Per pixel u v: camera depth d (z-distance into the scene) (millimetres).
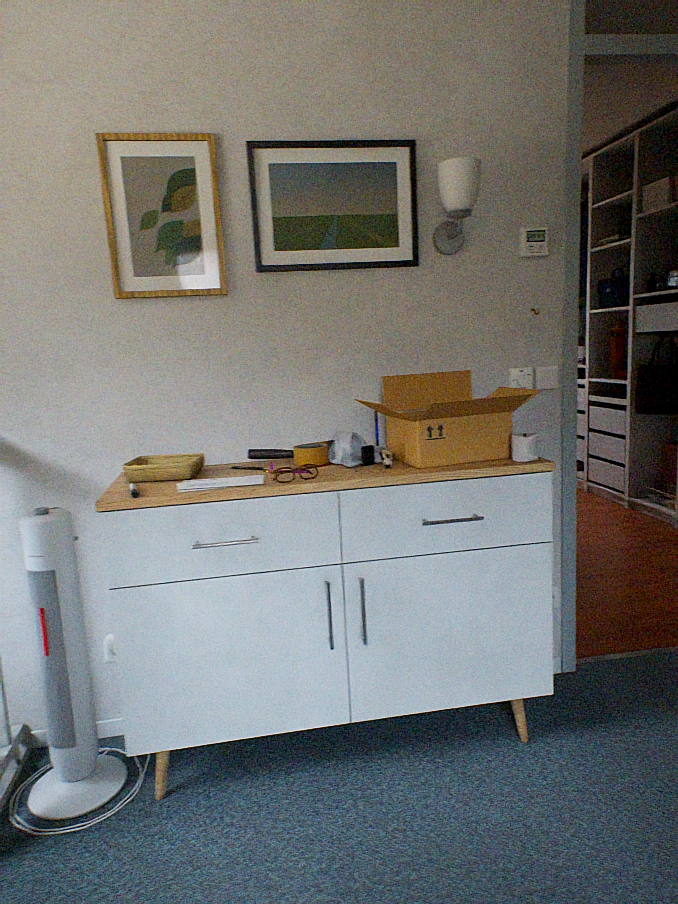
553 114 2008
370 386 2048
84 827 1689
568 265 2079
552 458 2189
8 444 1901
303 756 1923
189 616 1660
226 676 1702
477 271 2046
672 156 4018
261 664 1712
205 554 1641
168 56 1810
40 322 1863
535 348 2118
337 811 1694
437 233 1988
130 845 1623
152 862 1566
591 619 2724
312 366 2009
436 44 1920
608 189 4501
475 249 2034
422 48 1915
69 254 1847
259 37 1840
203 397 1970
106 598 2019
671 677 2252
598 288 4551
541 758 1860
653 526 3938
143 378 1933
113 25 1777
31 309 1854
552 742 1929
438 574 1754
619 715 2047
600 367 4701
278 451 1939
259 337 1969
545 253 2050
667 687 2192
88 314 1880
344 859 1539
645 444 4300
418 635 1773
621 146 4248
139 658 1656
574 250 2074
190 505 1615
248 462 2007
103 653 2044
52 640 1709
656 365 4118
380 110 1923
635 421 4262
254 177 1876
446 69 1935
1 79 1755
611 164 4476
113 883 1514
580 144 2024
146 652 1656
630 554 3475
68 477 1943
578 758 1853
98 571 2001
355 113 1913
